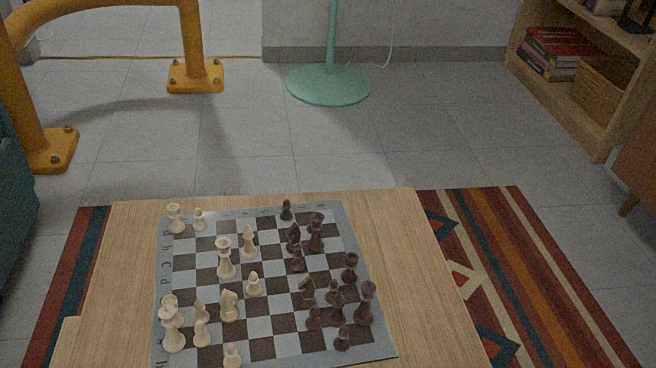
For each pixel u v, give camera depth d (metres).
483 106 2.051
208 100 1.952
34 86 1.954
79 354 0.622
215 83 1.990
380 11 2.166
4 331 1.109
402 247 0.802
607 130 1.688
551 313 1.237
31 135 1.526
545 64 2.064
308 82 2.058
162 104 1.908
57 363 0.620
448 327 0.687
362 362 0.633
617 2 1.755
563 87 2.035
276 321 0.673
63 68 2.084
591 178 1.702
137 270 0.732
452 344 0.666
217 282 0.719
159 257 0.749
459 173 1.678
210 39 2.404
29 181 1.268
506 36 2.335
